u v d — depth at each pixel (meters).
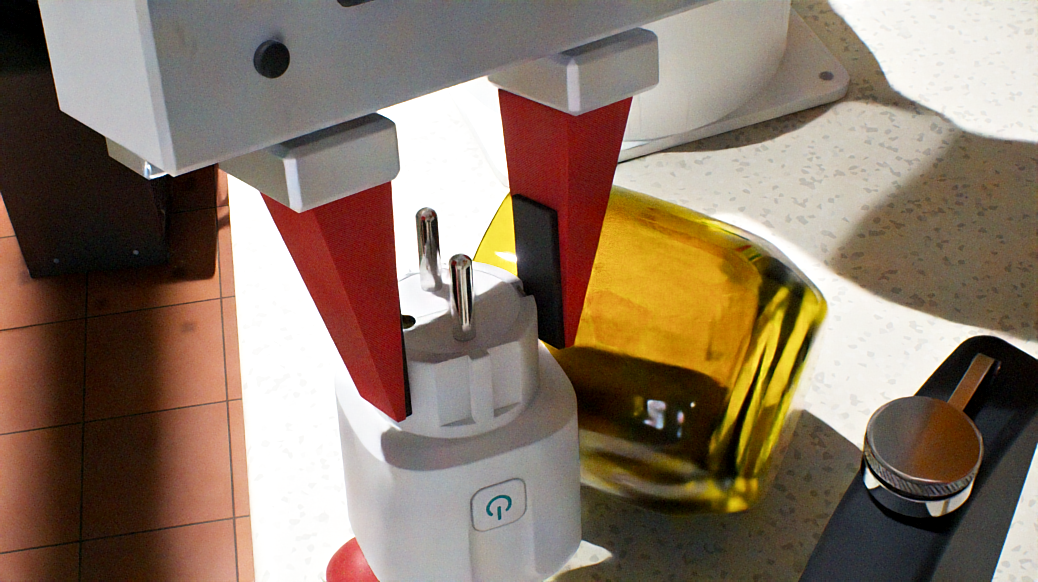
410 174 0.534
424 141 0.546
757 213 0.509
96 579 1.511
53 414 1.660
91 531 1.551
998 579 0.408
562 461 0.332
